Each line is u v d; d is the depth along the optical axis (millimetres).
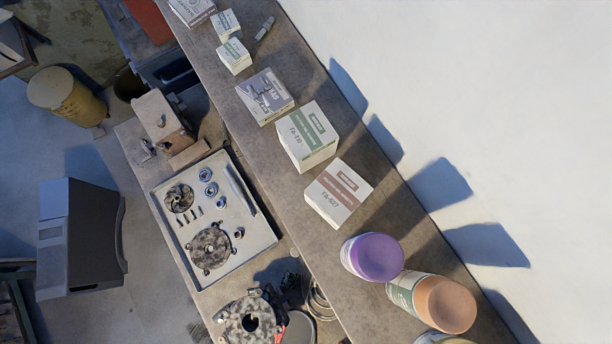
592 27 199
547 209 315
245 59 657
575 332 380
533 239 359
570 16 206
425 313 368
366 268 375
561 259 335
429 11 317
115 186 2127
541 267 373
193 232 1183
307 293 1116
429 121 423
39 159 2188
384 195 601
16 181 2149
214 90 667
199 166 1247
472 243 497
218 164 1253
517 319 496
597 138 233
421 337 523
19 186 2139
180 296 1933
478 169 382
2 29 1455
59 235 1571
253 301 952
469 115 345
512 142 310
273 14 716
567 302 364
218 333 1092
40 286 1505
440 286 369
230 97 662
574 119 241
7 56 1461
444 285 369
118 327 1893
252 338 925
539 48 236
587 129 236
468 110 343
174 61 1364
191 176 1241
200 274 1142
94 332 1888
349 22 477
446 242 575
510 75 271
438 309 363
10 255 2017
